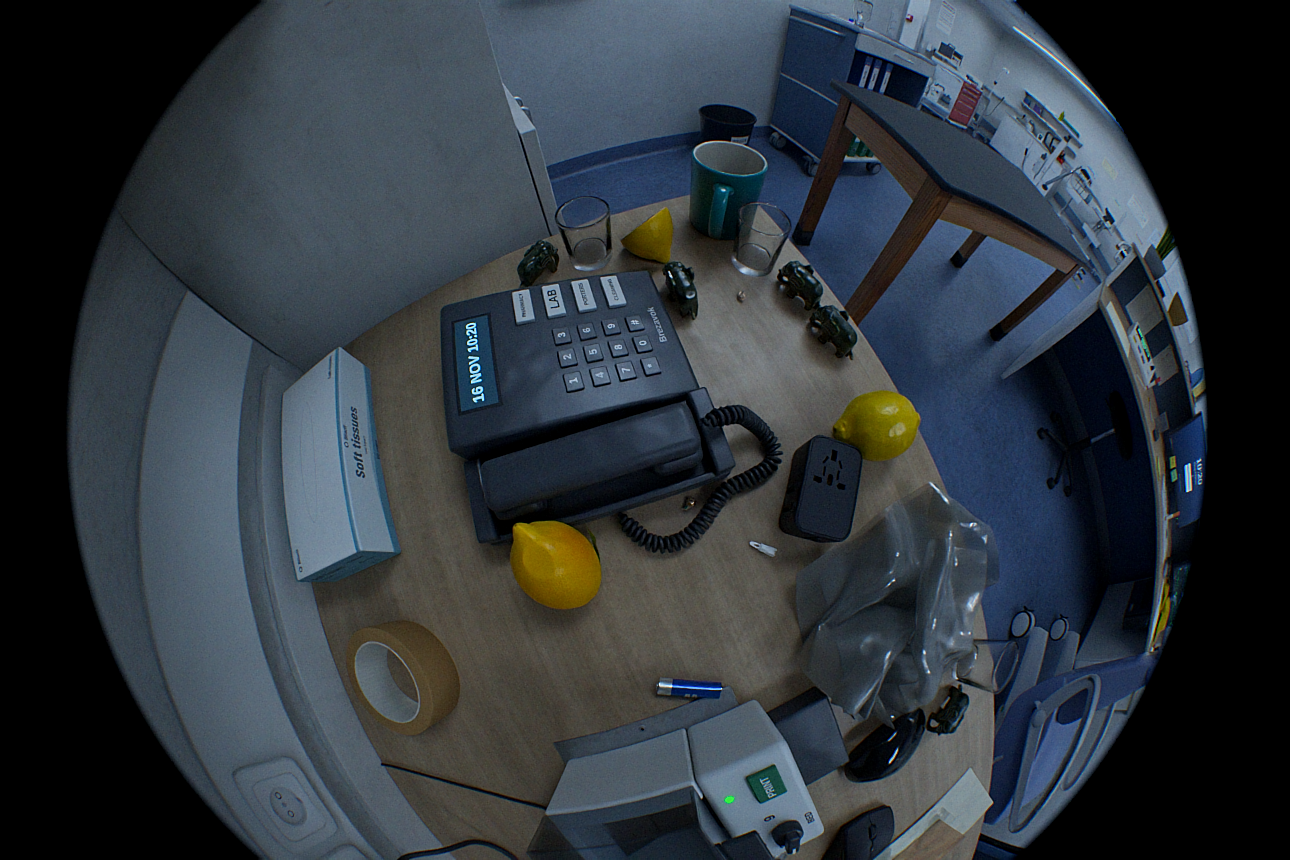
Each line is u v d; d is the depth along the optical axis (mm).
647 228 313
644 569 269
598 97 1149
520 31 706
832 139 800
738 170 328
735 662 241
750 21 827
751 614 252
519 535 209
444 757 211
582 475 230
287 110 100
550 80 988
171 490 97
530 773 210
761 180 288
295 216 203
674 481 269
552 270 358
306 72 80
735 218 330
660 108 1297
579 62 943
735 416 245
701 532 263
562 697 237
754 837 101
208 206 100
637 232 317
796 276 307
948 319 1182
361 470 266
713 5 736
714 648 246
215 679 69
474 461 260
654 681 239
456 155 262
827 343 321
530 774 209
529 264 327
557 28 746
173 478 103
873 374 309
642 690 237
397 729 182
